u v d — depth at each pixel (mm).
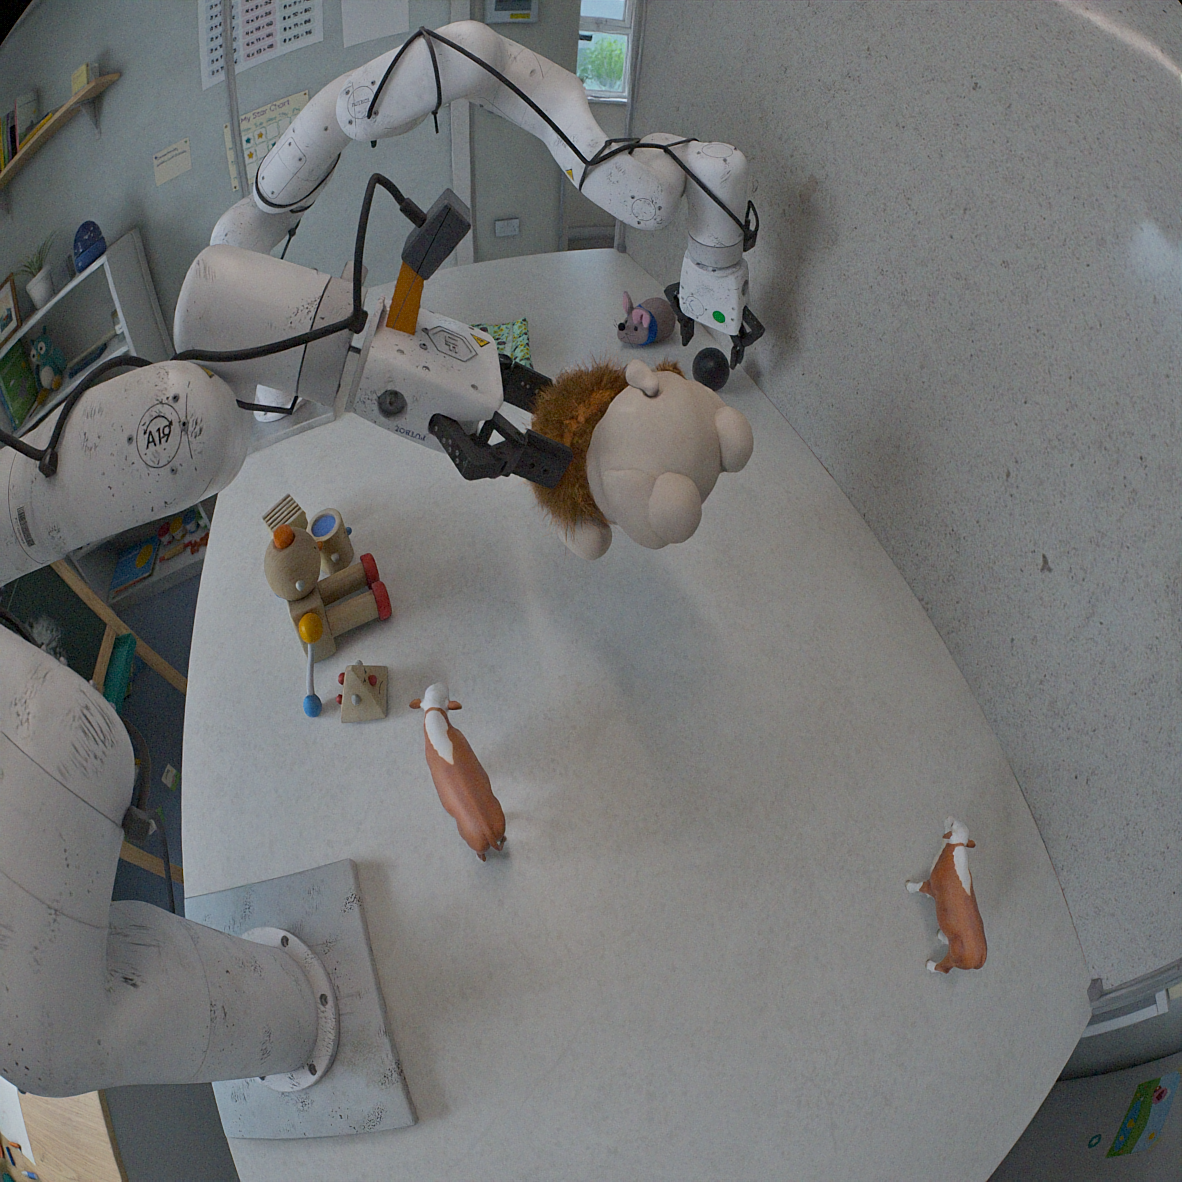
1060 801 380
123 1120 256
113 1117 237
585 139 402
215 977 175
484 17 1457
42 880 71
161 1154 294
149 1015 111
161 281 948
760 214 651
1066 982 307
